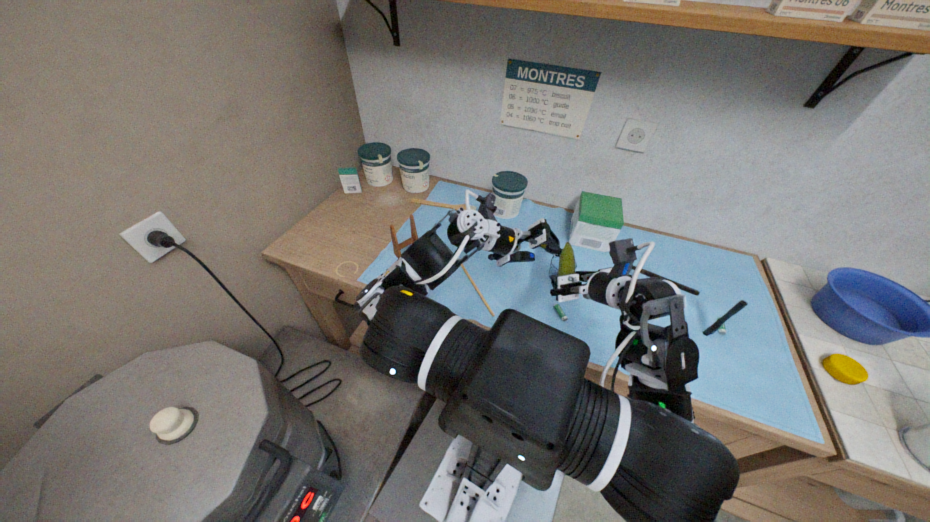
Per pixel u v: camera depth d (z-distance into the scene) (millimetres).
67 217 539
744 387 686
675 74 762
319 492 613
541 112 928
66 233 543
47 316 551
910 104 658
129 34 544
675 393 428
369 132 1210
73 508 437
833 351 758
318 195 1091
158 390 550
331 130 1058
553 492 861
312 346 1081
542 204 1131
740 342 764
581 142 951
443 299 818
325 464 845
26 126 471
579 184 1047
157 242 648
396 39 931
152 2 559
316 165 1041
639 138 879
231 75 716
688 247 1000
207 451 490
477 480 667
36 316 539
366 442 885
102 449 486
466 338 337
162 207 666
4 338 512
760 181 853
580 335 759
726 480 251
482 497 723
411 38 921
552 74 850
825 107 707
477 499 805
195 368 579
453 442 927
